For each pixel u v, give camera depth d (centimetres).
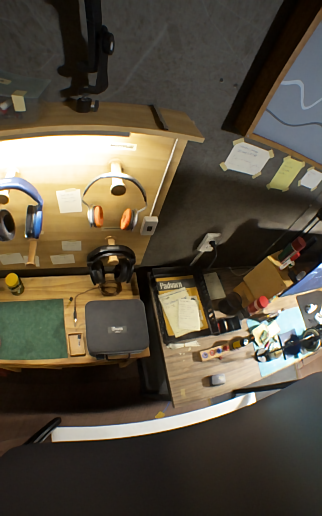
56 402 125.4
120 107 38.5
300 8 29.3
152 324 118.5
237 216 85.4
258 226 94.5
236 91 39.9
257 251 116.7
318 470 26.8
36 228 51.5
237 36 30.8
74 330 87.2
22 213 58.5
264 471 27.5
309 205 84.9
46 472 37.4
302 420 40.9
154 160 53.2
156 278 108.1
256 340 102.8
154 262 106.2
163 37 29.4
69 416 122.4
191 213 79.4
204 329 101.2
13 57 28.3
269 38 31.9
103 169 52.7
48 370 136.0
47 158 45.6
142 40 29.3
